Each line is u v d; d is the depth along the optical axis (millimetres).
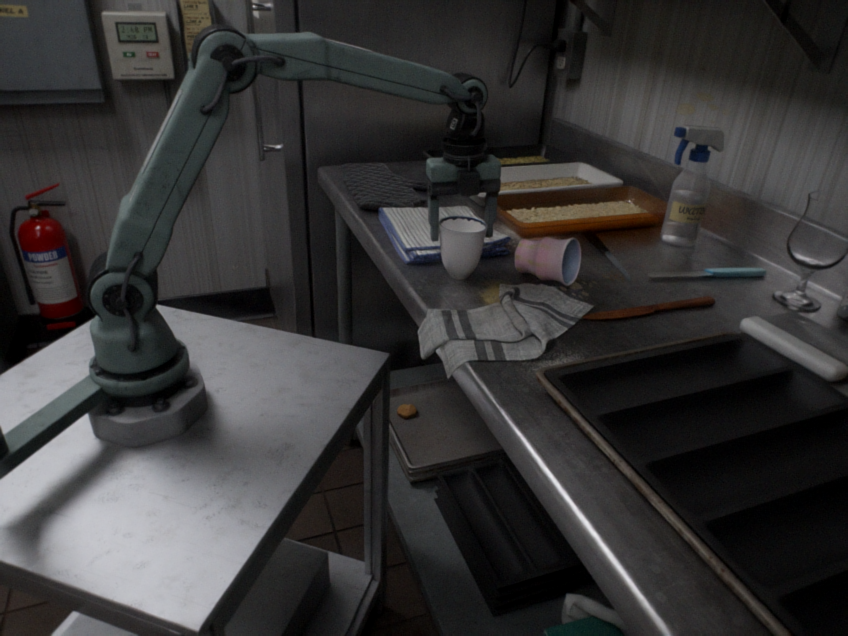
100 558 732
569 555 1228
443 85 864
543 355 843
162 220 806
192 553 744
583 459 664
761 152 1178
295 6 1482
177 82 2187
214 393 1021
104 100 2047
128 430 886
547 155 1718
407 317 1988
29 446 778
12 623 1430
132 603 683
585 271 1090
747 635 491
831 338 892
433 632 1451
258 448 909
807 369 834
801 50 1021
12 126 2082
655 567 545
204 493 828
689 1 1292
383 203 1302
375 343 1994
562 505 617
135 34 1970
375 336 1981
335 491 1829
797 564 547
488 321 904
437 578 1299
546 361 828
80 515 788
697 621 500
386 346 2014
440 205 1369
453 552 1359
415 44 1594
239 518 793
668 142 1403
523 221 1262
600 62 1591
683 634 490
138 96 2167
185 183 795
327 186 1502
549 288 1005
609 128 1593
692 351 814
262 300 2682
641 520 592
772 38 1124
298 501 860
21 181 2168
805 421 689
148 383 880
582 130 1636
